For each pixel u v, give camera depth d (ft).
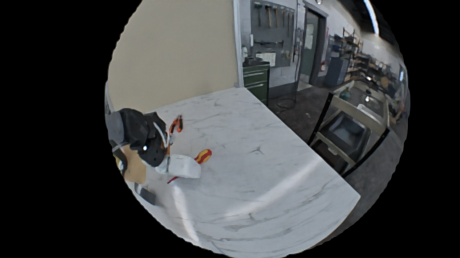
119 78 0.978
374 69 11.247
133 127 0.315
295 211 0.597
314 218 0.493
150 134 0.479
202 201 0.656
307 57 9.169
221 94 2.492
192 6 1.392
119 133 0.193
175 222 0.338
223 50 2.247
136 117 0.362
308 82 9.979
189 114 1.795
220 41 2.107
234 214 0.596
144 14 0.764
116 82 0.914
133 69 1.241
